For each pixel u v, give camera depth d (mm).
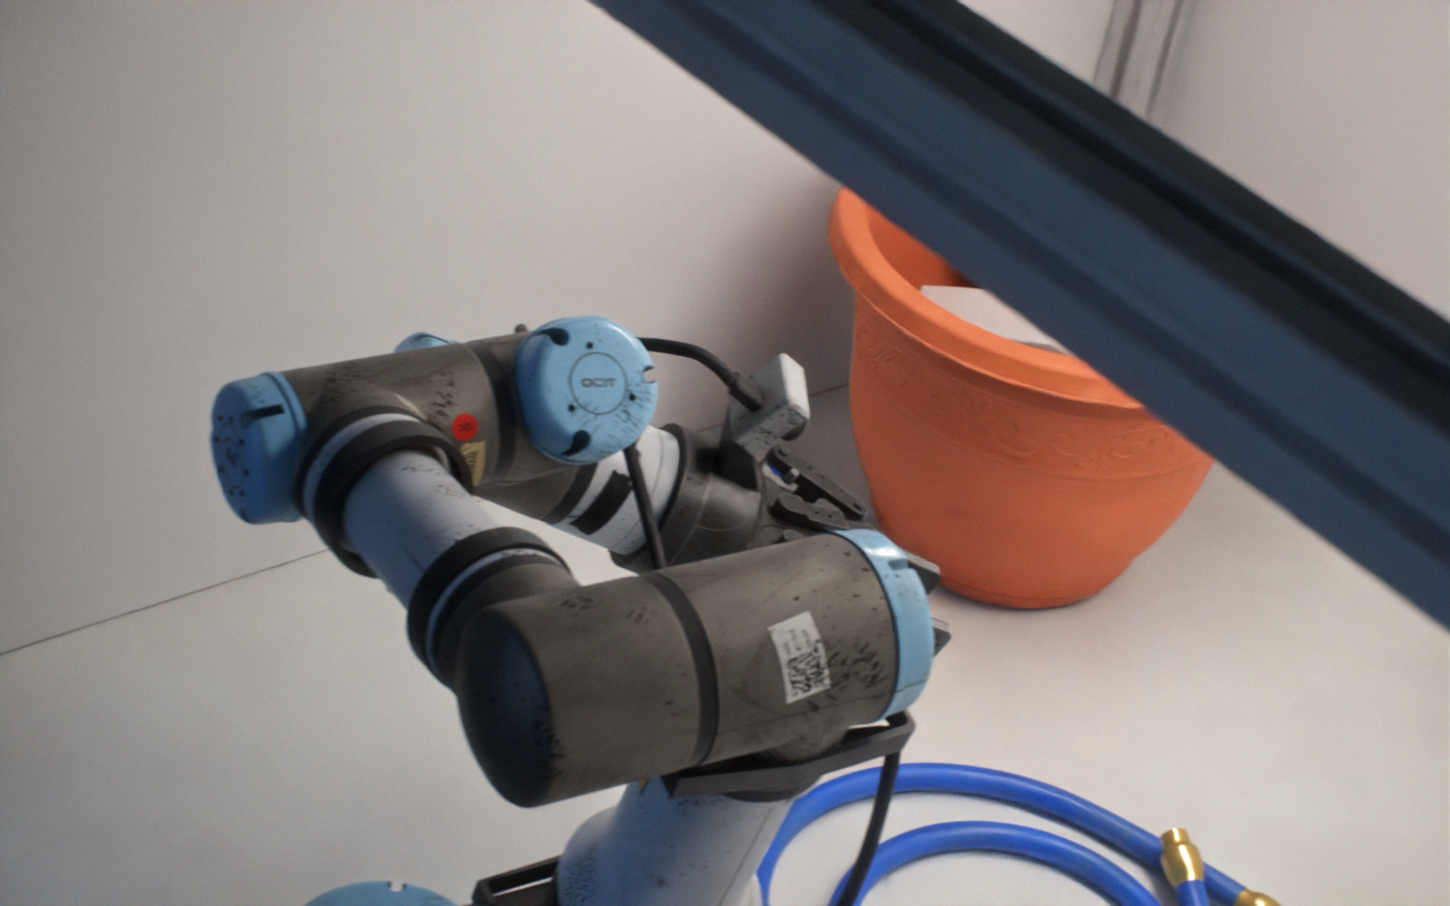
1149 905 1513
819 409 1898
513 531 1041
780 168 1756
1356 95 1792
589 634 977
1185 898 1513
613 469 1283
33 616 1552
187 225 1468
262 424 1117
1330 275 587
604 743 973
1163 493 1664
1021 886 1533
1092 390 1558
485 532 1037
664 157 1680
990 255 630
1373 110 1784
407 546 1060
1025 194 616
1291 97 1835
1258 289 577
